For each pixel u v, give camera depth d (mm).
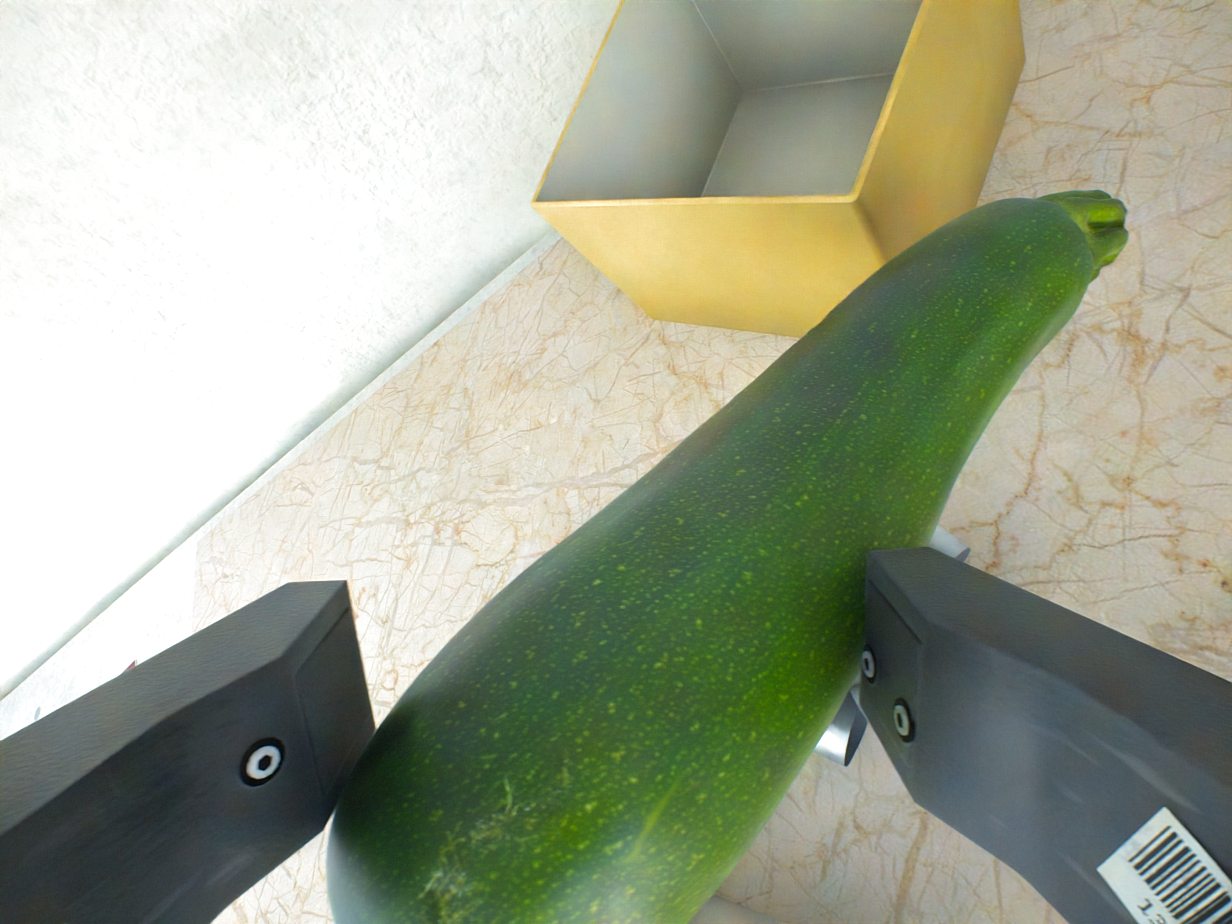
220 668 74
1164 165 202
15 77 259
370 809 77
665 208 201
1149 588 174
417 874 71
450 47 297
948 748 76
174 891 67
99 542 511
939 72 182
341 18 276
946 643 74
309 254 362
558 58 314
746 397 119
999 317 123
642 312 307
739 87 307
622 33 247
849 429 104
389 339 427
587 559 93
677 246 222
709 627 84
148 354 385
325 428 437
